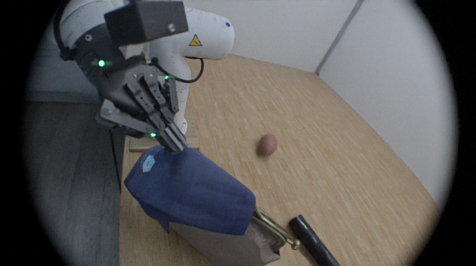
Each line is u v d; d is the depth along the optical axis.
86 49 0.180
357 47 1.167
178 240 0.353
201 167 0.259
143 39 0.151
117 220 0.963
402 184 0.763
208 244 0.298
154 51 0.356
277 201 0.496
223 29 0.370
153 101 0.240
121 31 0.154
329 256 0.385
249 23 1.056
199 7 0.919
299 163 0.635
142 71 0.238
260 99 0.867
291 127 0.782
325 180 0.617
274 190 0.519
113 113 0.193
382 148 0.942
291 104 0.936
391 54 0.977
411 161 0.889
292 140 0.718
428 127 0.818
